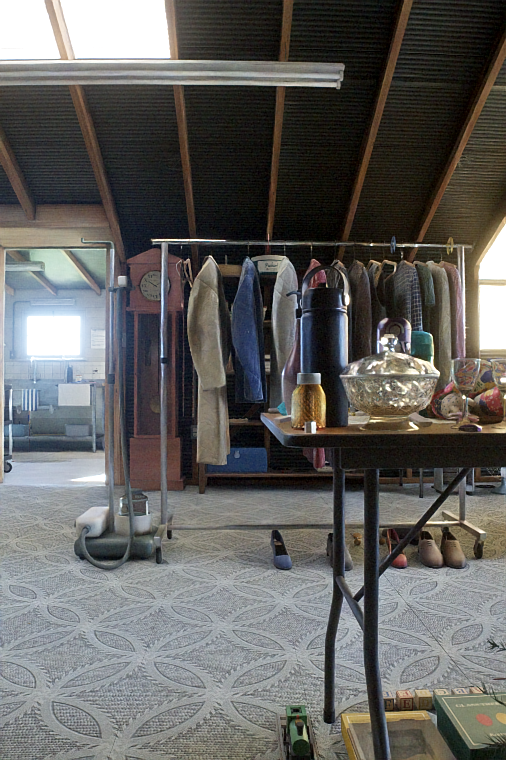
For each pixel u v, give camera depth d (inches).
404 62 132.42
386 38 126.93
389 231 191.57
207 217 183.83
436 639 72.30
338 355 34.58
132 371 198.03
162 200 176.23
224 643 71.70
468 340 202.31
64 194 172.58
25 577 96.57
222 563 105.86
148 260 184.83
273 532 111.41
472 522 137.65
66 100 140.98
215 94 140.73
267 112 146.05
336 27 124.48
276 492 180.88
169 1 112.98
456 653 68.18
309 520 141.41
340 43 128.08
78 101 134.79
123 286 112.39
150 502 164.19
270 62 119.80
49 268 285.01
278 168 164.51
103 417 317.87
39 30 123.42
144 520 111.12
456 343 107.28
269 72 119.51
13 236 184.61
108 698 58.11
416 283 107.31
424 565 103.72
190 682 61.72
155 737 51.38
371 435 28.88
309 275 36.41
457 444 29.03
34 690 59.33
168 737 51.41
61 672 63.48
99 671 63.93
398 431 31.06
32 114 144.60
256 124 149.53
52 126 148.63
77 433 301.34
